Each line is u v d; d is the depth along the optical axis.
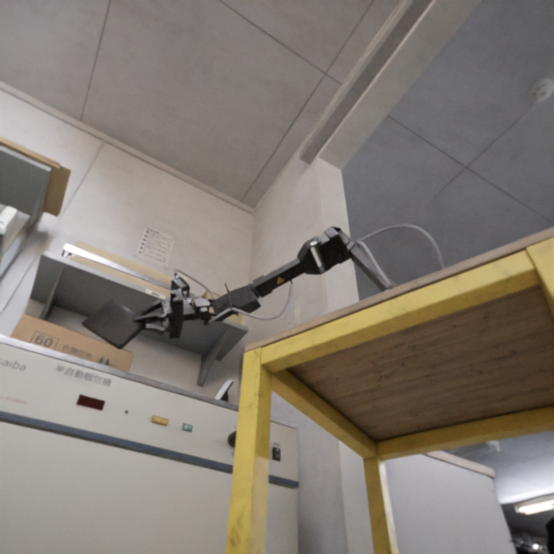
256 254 2.252
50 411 0.805
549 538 4.565
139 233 2.003
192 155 2.345
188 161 2.373
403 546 1.039
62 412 0.815
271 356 0.682
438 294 0.564
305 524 1.059
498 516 1.271
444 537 1.120
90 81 2.083
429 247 2.776
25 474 0.731
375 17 1.837
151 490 0.816
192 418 0.943
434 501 1.174
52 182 1.592
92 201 1.969
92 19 1.885
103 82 2.078
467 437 0.860
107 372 0.905
